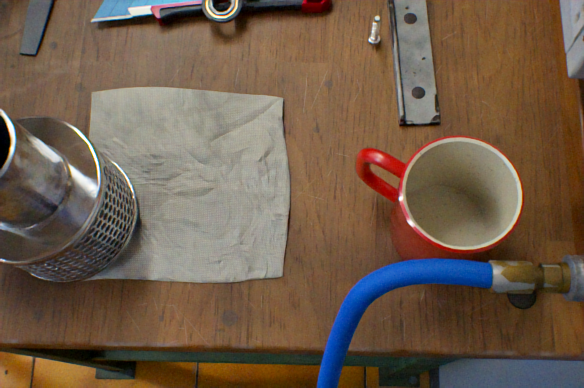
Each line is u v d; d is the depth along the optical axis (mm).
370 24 592
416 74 571
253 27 596
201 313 523
